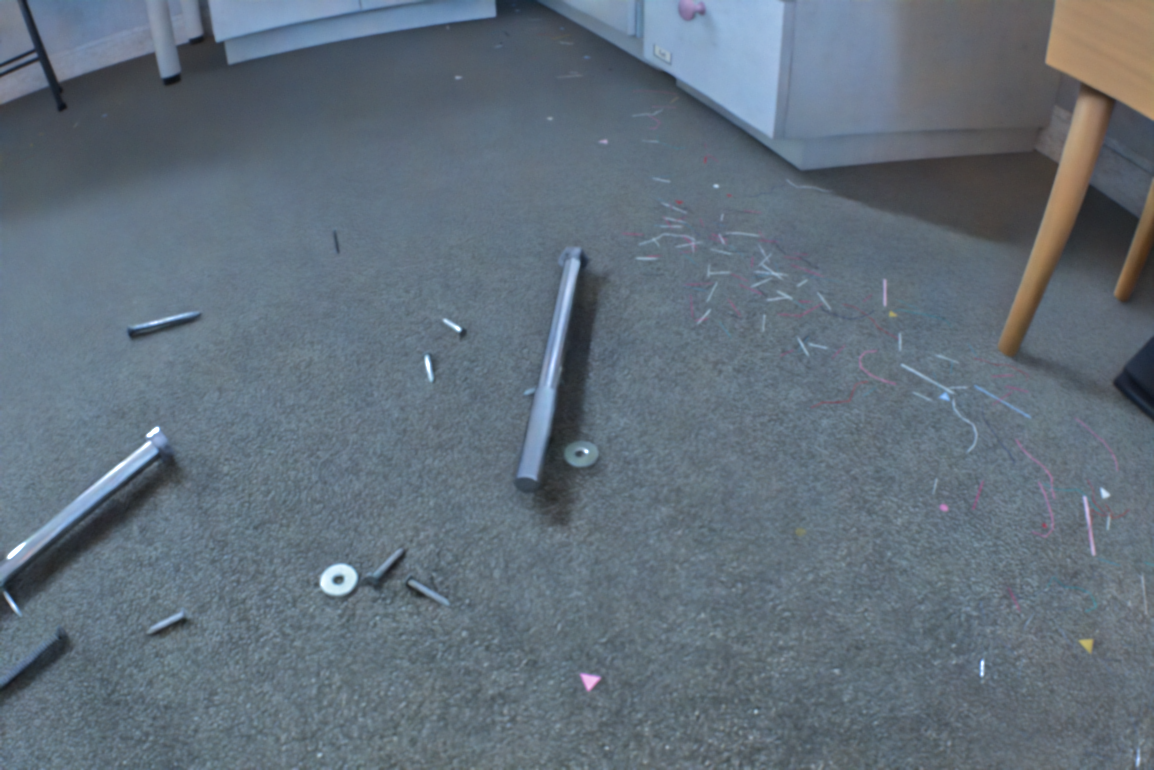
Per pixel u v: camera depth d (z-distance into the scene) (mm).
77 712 354
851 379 574
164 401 582
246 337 648
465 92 1158
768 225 775
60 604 417
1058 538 430
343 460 525
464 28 1544
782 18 741
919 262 715
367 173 916
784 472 501
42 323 692
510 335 634
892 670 373
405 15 1566
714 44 902
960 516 456
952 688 358
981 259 722
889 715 351
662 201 821
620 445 529
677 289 681
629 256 728
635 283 690
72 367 626
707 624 411
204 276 740
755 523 468
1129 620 366
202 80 1412
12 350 655
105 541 462
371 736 361
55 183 1032
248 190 906
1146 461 474
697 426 540
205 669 388
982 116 909
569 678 389
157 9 1305
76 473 515
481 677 391
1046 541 429
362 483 507
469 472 513
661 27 1031
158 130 1167
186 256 779
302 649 403
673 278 695
